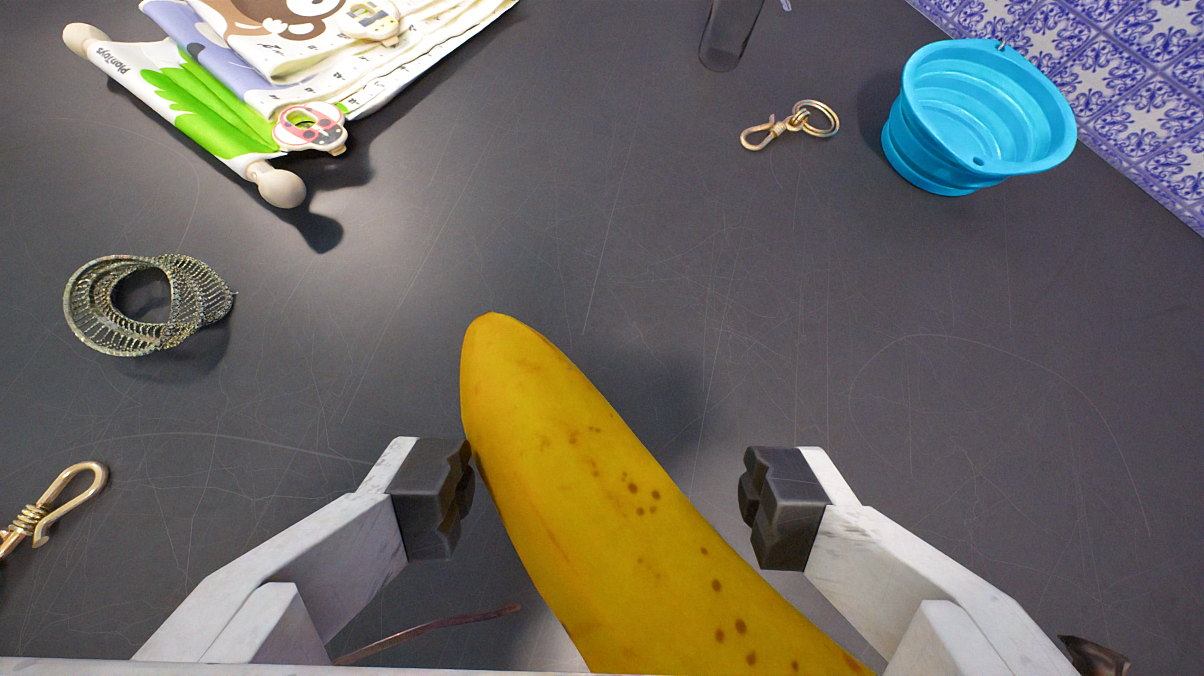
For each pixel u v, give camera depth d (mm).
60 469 229
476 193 312
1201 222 348
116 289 265
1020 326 307
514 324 104
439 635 216
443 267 289
